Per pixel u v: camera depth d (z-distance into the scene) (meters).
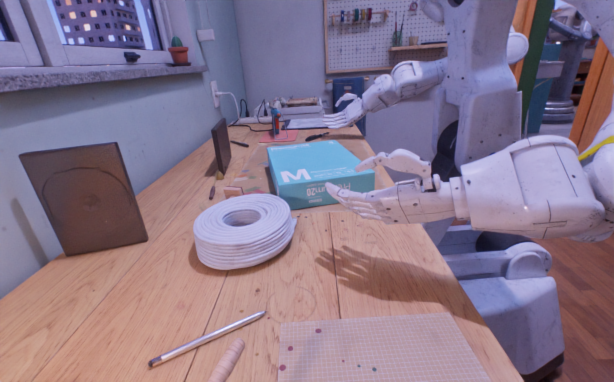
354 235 0.523
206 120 1.319
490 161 0.337
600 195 0.299
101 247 0.530
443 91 0.845
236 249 0.436
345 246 0.494
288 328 0.349
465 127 0.744
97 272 0.474
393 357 0.307
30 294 0.436
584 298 1.289
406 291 0.392
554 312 0.899
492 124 0.734
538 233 0.316
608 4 0.451
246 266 0.447
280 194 0.608
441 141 0.883
